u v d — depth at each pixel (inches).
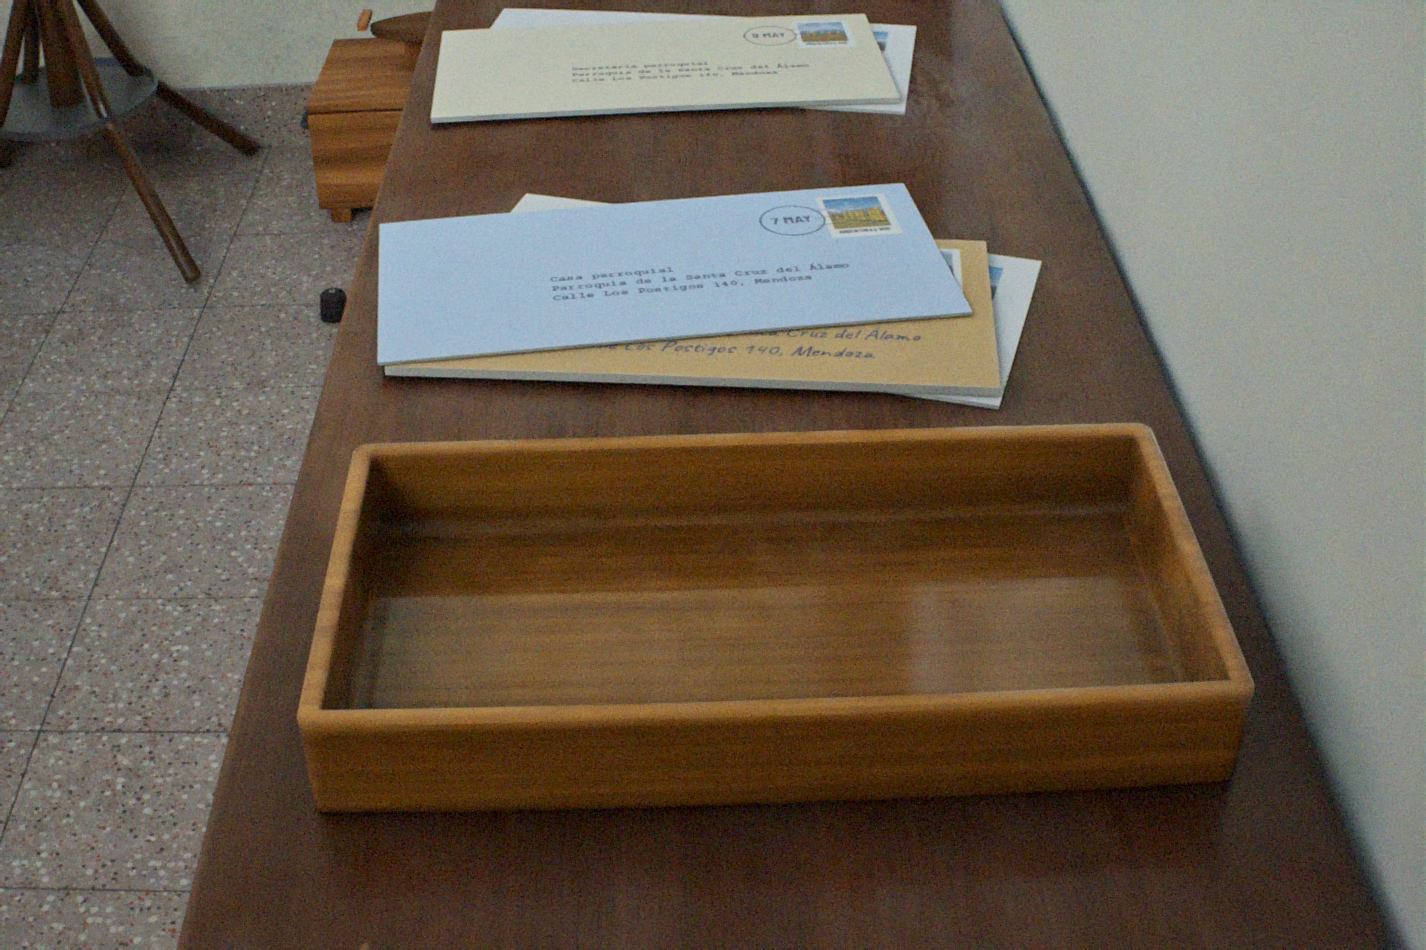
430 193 30.86
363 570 21.26
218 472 79.42
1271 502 21.86
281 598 21.88
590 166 31.61
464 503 22.51
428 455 22.10
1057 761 18.67
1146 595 21.37
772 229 28.91
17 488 78.63
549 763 18.47
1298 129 20.39
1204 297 24.57
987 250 28.89
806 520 22.71
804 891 17.94
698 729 18.25
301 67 105.12
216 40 103.97
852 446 22.20
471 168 31.64
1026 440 22.22
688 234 28.80
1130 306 27.45
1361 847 18.73
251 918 17.66
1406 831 17.47
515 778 18.57
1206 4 23.82
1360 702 18.83
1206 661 19.32
